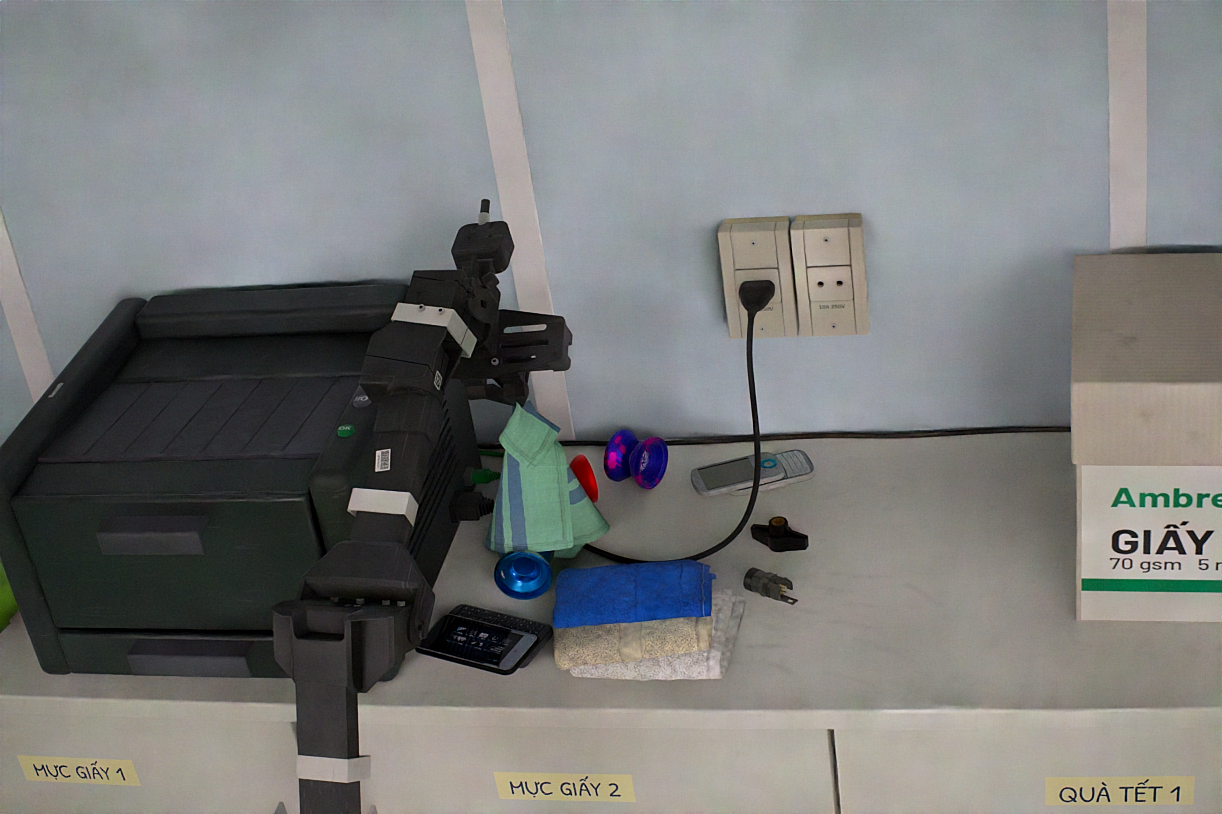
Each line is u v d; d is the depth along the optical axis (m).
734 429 1.970
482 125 1.830
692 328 1.913
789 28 1.726
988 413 1.909
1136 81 1.692
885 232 1.821
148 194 1.934
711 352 1.925
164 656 1.647
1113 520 1.556
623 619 1.646
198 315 1.853
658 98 1.785
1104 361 1.516
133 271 1.988
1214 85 1.686
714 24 1.736
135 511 1.597
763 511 1.835
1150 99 1.704
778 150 1.794
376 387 1.466
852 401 1.928
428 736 1.662
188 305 1.872
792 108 1.768
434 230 1.901
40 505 1.613
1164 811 1.573
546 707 1.613
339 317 1.823
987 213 1.792
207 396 1.762
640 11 1.741
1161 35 1.669
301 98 1.846
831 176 1.799
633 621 1.646
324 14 1.794
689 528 1.826
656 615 1.642
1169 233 1.771
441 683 1.661
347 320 1.824
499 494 1.751
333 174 1.886
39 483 1.636
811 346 1.902
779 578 1.698
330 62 1.820
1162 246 1.779
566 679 1.644
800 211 1.824
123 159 1.916
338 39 1.806
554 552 1.781
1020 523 1.761
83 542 1.627
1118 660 1.566
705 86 1.771
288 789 1.730
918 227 1.812
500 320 1.609
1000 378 1.885
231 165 1.899
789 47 1.736
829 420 1.945
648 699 1.605
